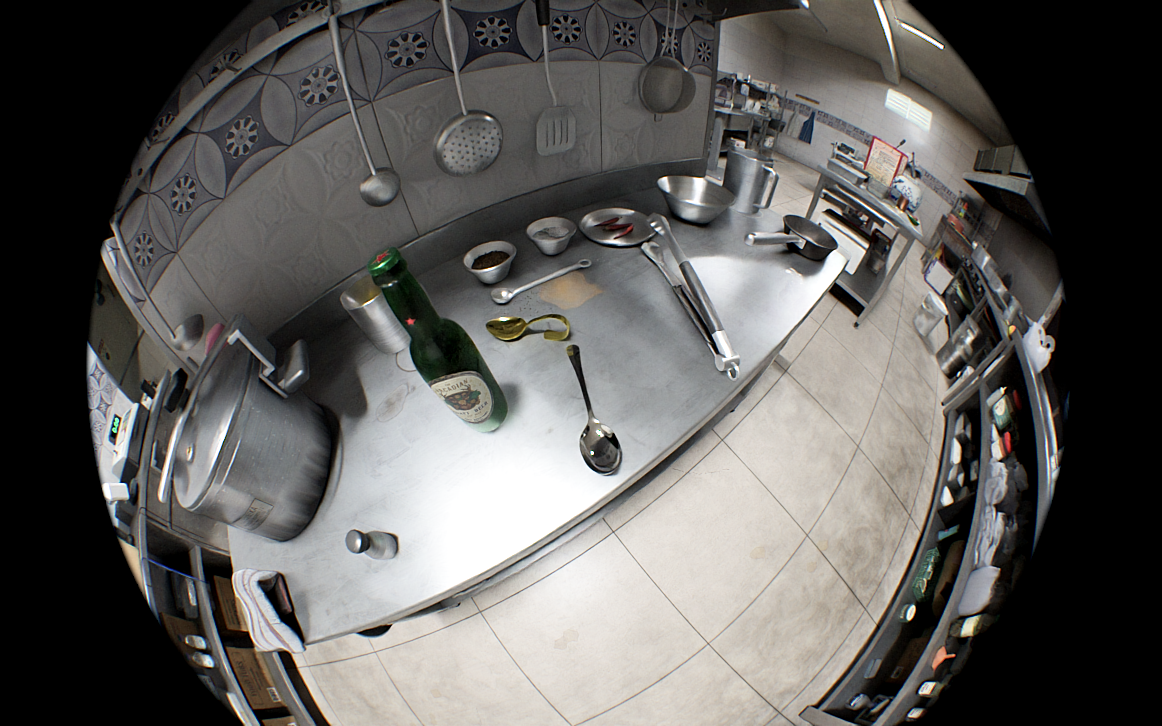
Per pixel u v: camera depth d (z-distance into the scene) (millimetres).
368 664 568
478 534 255
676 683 588
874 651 342
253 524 163
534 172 531
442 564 235
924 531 635
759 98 3579
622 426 319
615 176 617
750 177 544
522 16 253
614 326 406
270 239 282
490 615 787
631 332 398
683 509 997
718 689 537
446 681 593
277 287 340
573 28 307
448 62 273
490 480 289
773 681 495
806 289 448
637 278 466
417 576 225
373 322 342
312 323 415
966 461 654
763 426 1163
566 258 508
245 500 152
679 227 568
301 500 230
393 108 286
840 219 1446
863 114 2358
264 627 108
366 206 379
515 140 456
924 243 2707
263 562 190
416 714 454
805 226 545
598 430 314
